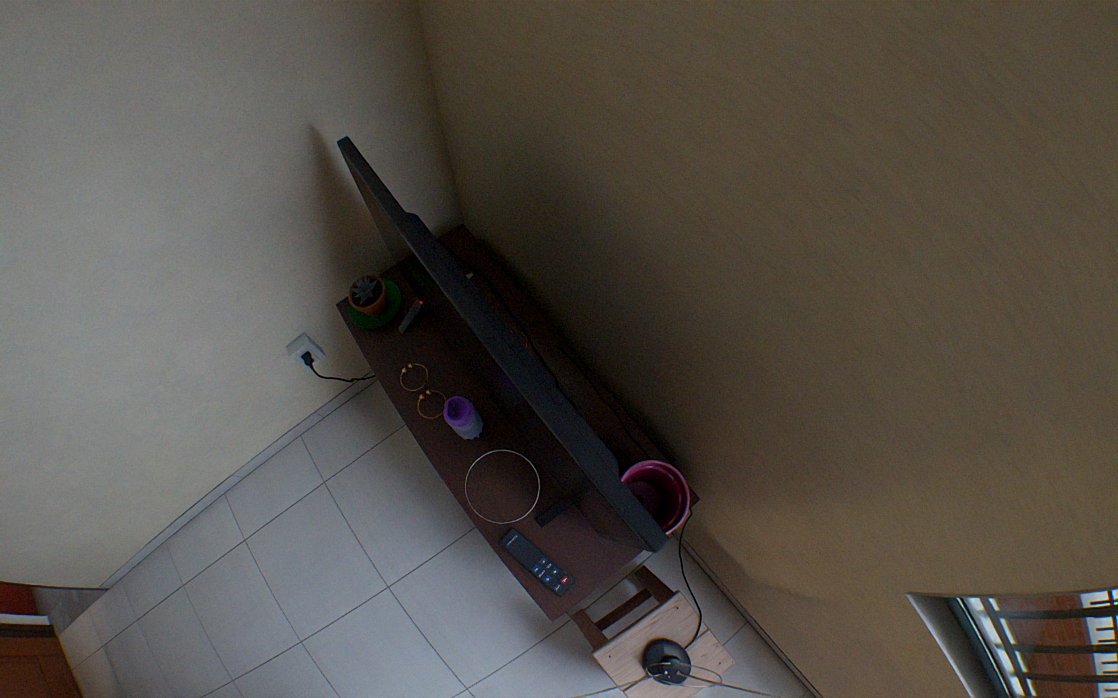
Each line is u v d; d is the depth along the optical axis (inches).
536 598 29.97
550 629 48.93
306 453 57.14
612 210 22.41
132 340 26.28
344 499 54.83
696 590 51.00
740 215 15.10
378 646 46.70
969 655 14.04
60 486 25.69
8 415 16.66
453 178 41.66
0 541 17.90
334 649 45.85
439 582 51.01
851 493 17.90
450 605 49.81
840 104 8.98
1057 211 4.91
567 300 36.21
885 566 17.69
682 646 34.26
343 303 39.77
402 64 27.53
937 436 11.63
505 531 32.06
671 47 12.43
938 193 7.92
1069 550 6.40
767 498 26.08
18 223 11.99
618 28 13.58
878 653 22.18
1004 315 7.57
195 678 39.83
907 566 15.92
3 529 18.27
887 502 15.70
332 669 44.52
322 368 50.73
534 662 46.98
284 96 23.12
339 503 54.55
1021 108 4.58
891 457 14.35
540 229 31.87
